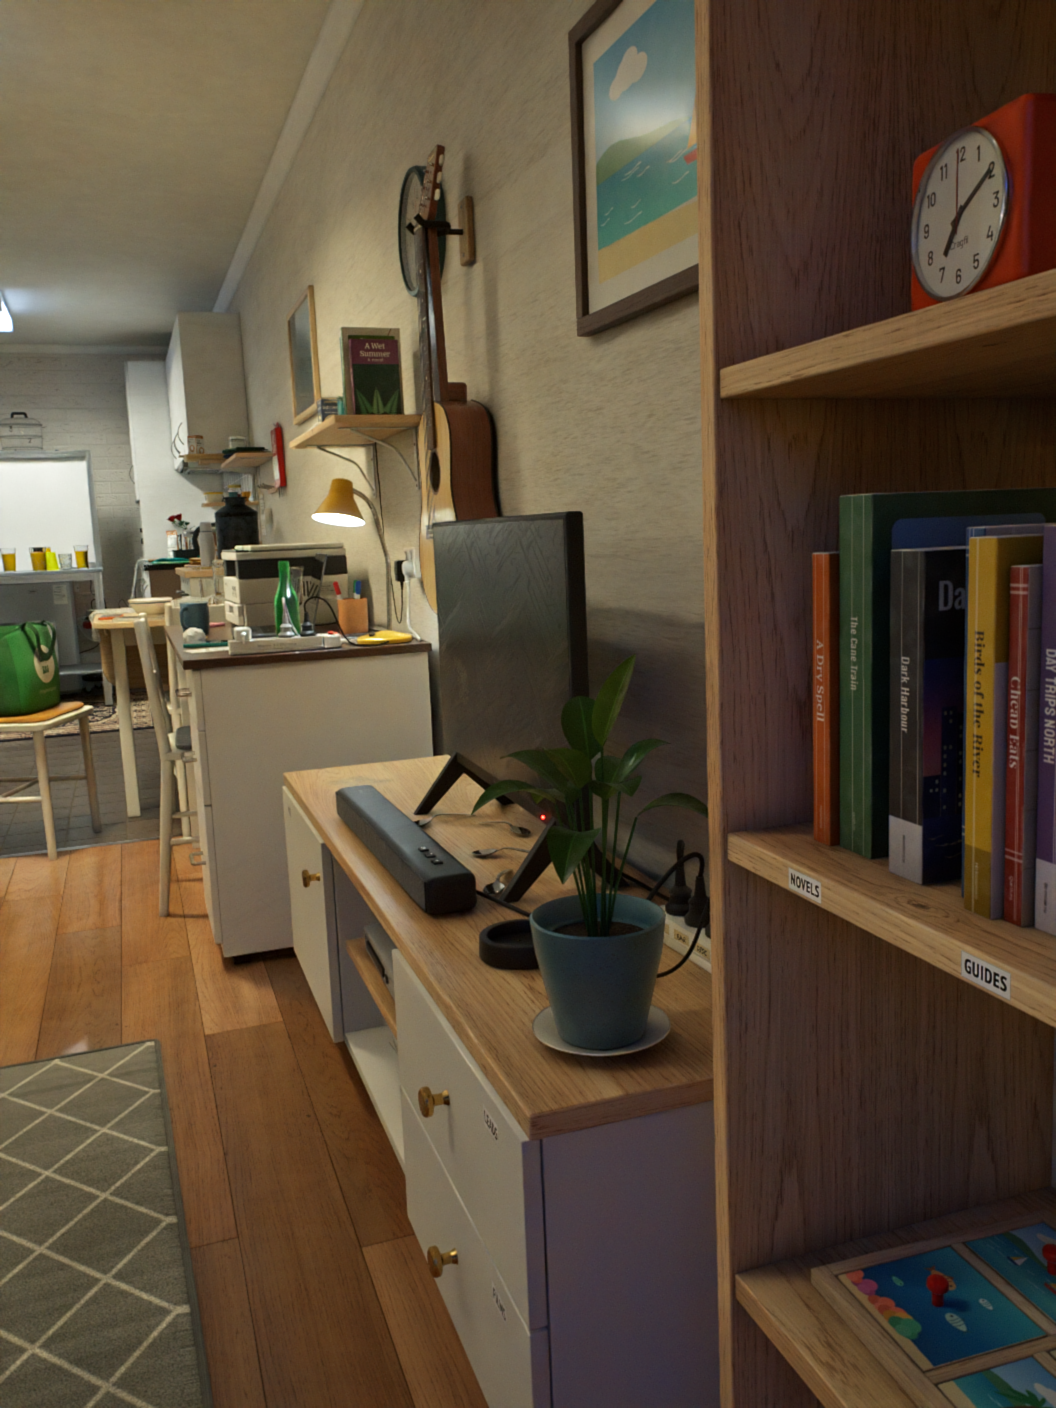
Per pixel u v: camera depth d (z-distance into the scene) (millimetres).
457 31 2239
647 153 1502
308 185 3887
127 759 4229
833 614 744
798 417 790
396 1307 1498
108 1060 2239
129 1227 1689
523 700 1644
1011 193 621
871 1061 879
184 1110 2040
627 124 1550
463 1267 1241
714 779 812
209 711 2616
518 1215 1021
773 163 761
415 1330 1454
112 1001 2543
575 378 1828
